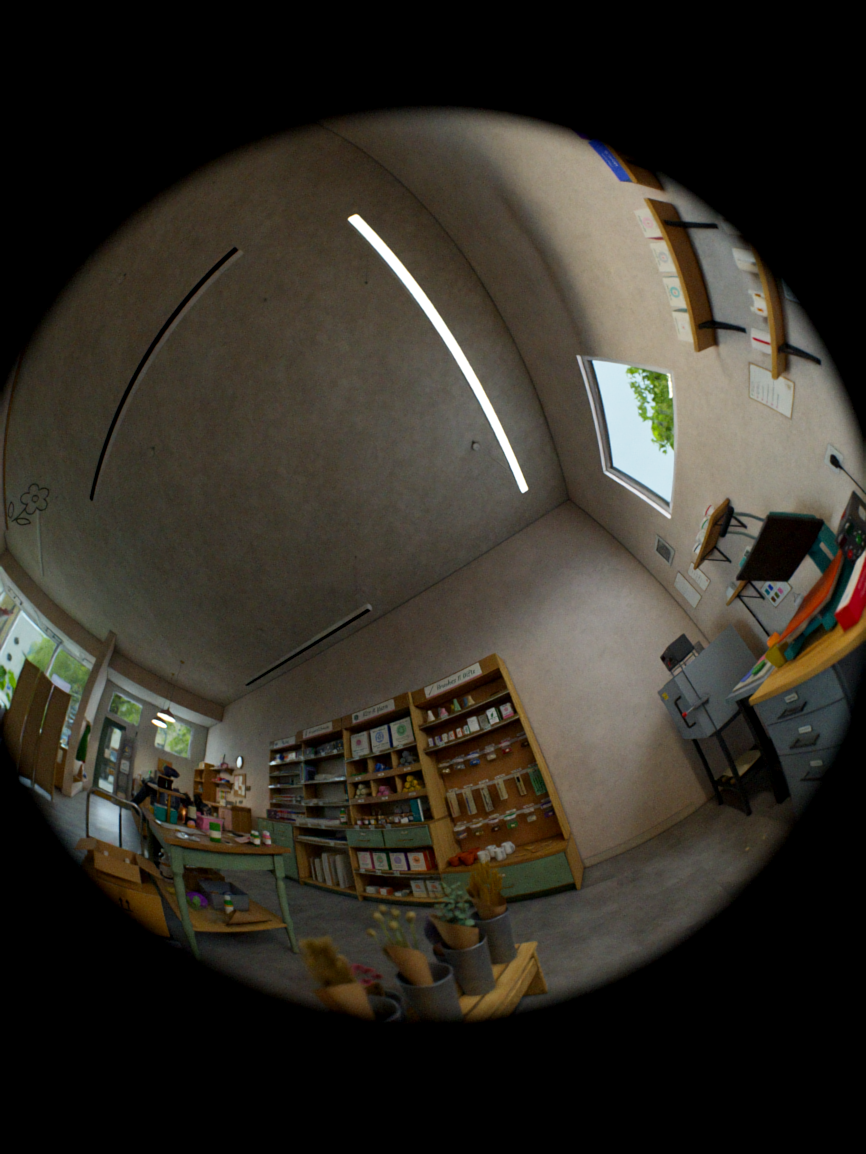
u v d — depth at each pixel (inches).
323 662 154.81
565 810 50.68
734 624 37.33
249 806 108.44
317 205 24.36
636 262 14.08
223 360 53.67
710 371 18.43
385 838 57.77
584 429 71.93
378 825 63.60
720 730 24.53
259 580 114.71
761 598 25.64
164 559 91.87
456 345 43.66
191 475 74.46
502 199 17.76
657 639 64.73
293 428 76.88
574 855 35.19
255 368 59.60
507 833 54.01
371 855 56.97
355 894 44.97
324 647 159.50
